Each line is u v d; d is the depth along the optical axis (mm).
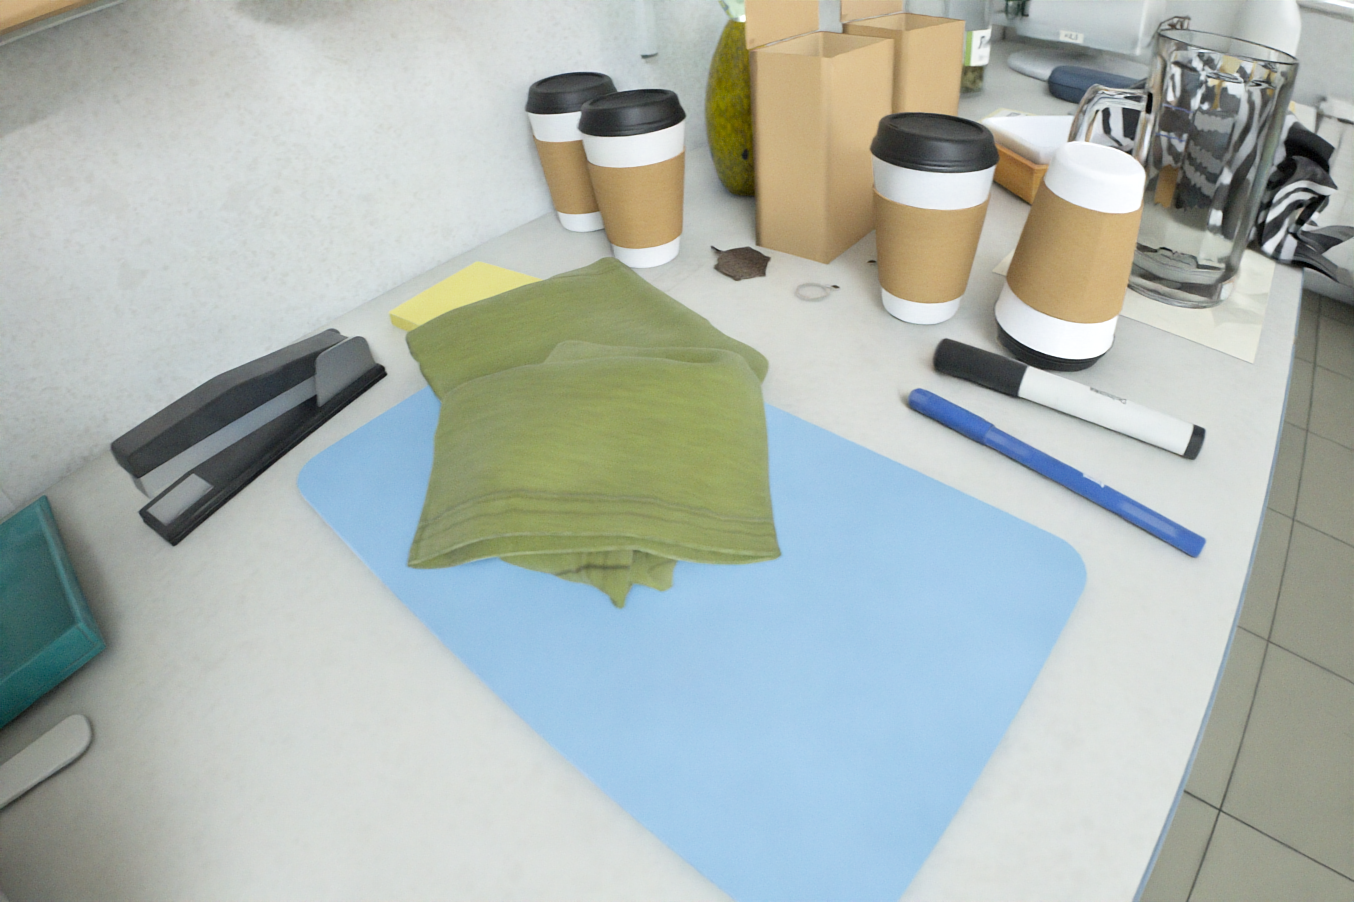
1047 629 234
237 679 244
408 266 491
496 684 235
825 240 446
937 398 326
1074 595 243
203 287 384
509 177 525
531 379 309
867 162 452
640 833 198
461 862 192
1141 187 289
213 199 368
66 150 295
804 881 180
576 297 416
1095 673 223
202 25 321
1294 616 1193
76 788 206
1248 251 453
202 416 304
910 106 480
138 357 368
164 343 377
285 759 219
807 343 387
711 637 245
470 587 269
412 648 253
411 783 212
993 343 377
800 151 420
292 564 289
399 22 407
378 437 345
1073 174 292
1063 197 300
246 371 331
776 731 216
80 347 338
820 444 317
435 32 429
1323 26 1698
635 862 191
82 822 196
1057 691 220
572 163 478
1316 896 808
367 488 316
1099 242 299
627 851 194
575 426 287
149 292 359
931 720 213
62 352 331
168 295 369
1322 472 1477
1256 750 1008
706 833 193
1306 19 1723
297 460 343
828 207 431
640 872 189
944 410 321
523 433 284
